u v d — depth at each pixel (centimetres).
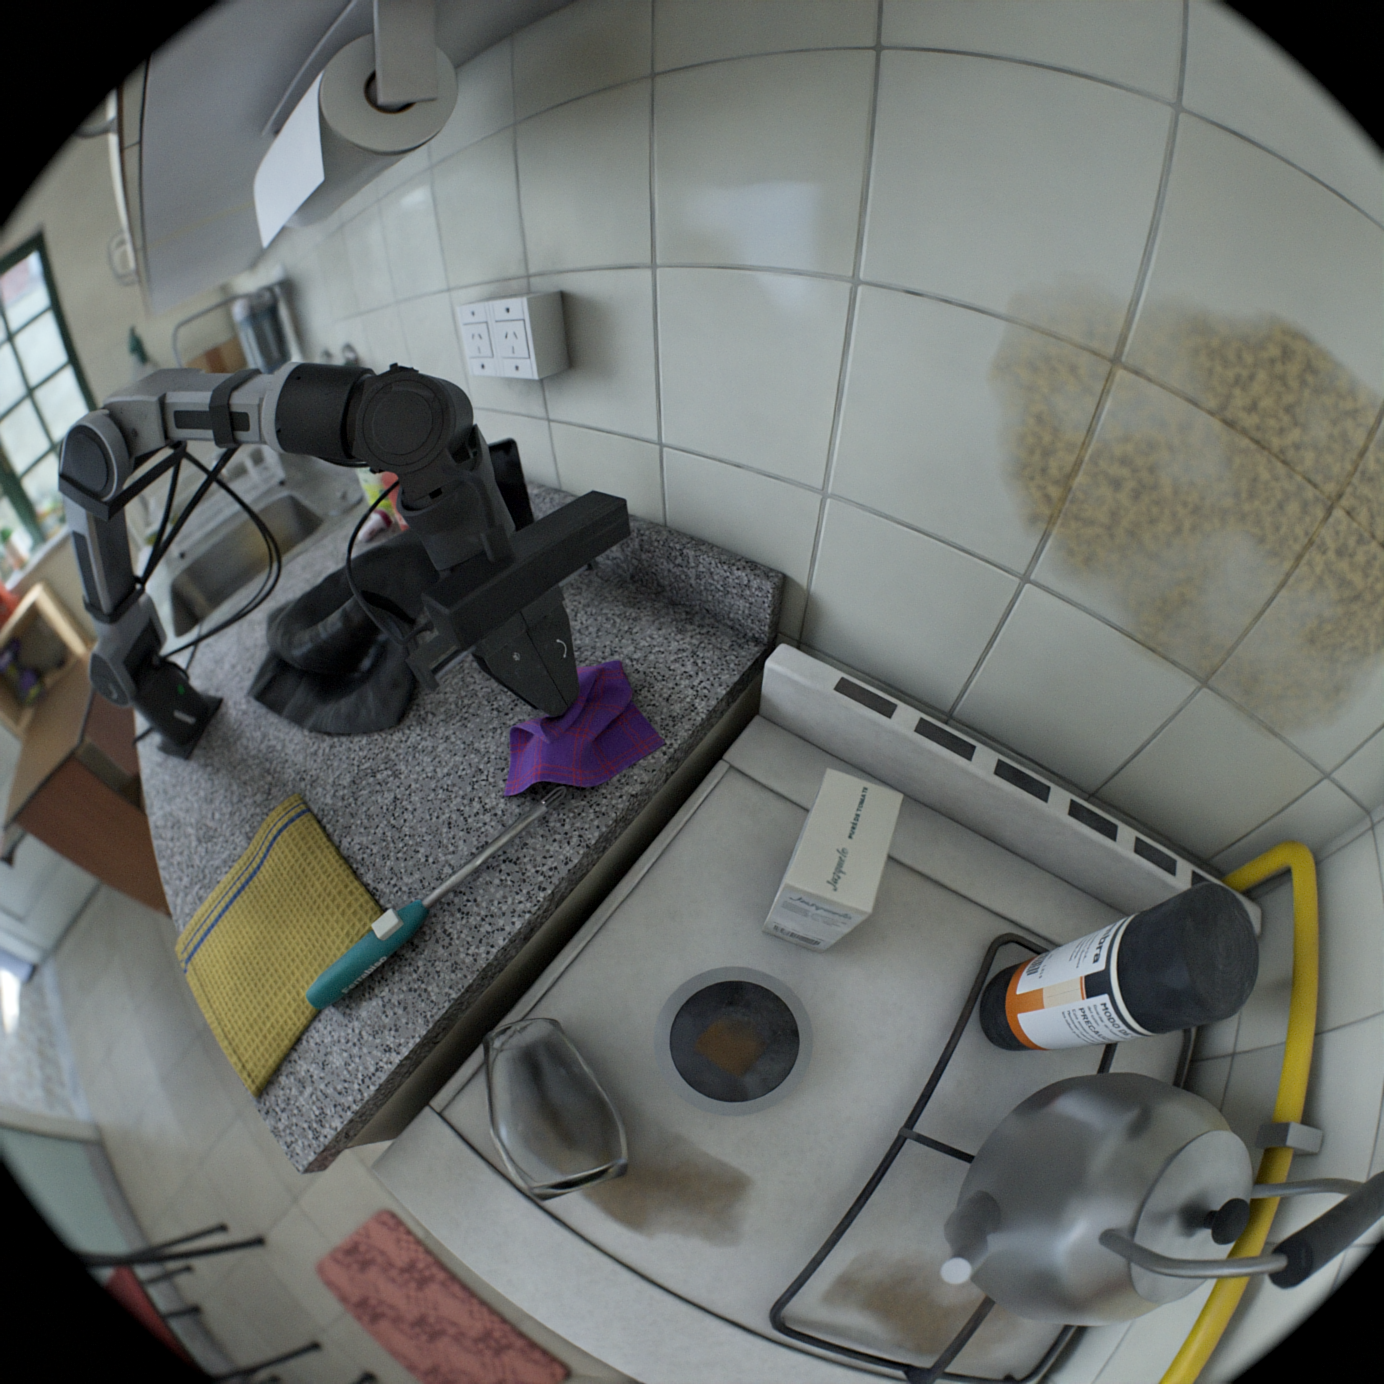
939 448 26.0
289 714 37.7
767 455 33.7
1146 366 15.2
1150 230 10.3
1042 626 29.2
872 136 14.2
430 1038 23.8
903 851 36.3
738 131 16.7
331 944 25.0
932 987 29.9
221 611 48.7
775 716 43.5
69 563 64.7
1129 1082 15.6
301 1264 35.8
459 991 25.2
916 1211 19.2
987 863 35.4
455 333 41.3
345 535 59.3
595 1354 11.5
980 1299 13.3
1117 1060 23.9
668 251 25.3
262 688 38.5
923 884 35.1
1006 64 7.5
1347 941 12.9
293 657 36.5
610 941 32.3
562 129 19.7
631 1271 16.6
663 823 43.1
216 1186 40.6
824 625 41.9
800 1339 12.4
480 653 29.2
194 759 33.8
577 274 29.7
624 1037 27.9
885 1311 14.0
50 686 57.0
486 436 51.1
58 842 45.6
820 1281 16.3
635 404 36.8
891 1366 9.9
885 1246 17.7
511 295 33.1
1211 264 9.3
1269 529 15.0
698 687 41.4
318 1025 21.8
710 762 46.4
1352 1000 9.9
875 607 37.3
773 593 40.0
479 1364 30.4
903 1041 27.5
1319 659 15.6
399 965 25.7
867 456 29.3
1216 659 21.4
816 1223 19.4
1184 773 27.2
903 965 31.1
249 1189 45.1
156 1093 50.2
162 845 27.2
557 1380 31.4
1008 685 34.0
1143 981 14.5
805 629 43.5
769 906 34.3
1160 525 19.9
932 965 31.0
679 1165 22.3
